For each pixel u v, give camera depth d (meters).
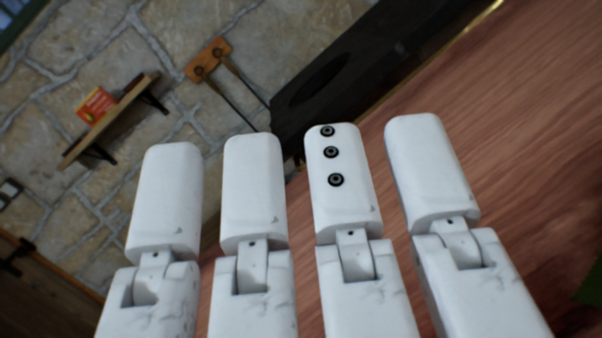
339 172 0.083
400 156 0.086
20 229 1.700
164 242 0.077
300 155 0.842
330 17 1.470
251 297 0.067
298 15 1.459
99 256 1.785
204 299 0.548
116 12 1.407
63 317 1.848
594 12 0.389
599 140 0.274
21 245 1.674
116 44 1.448
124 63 1.475
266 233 0.077
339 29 1.489
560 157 0.287
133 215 0.082
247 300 0.066
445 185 0.079
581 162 0.271
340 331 0.061
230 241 0.078
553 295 0.220
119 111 1.394
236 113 1.582
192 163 0.090
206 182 1.686
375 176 0.460
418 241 0.074
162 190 0.085
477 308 0.061
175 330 0.065
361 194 0.080
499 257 0.068
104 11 1.403
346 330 0.061
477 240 0.072
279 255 0.075
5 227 1.691
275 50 1.501
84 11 1.397
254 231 0.077
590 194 0.249
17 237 1.713
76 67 1.469
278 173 0.087
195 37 1.460
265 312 0.064
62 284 1.779
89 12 1.400
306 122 0.792
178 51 1.474
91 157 1.607
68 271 1.799
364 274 0.071
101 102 1.413
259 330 0.062
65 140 1.570
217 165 1.661
